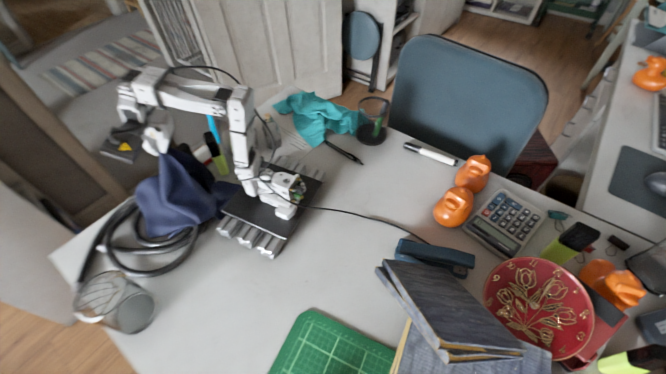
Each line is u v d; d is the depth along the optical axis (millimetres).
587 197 656
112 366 1118
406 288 433
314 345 485
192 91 454
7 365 1120
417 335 432
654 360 367
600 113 1100
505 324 452
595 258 567
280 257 587
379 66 2046
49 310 1107
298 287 549
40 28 3073
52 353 1150
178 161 601
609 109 846
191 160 618
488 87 680
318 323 506
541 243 590
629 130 786
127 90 425
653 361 370
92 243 603
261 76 1770
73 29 3016
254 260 585
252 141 530
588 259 566
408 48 776
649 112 831
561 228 609
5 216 863
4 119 1052
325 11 1657
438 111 821
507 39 2613
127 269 561
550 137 1824
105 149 417
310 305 528
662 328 472
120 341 500
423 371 405
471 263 514
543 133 1848
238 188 674
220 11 1430
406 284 442
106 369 1113
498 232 588
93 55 2640
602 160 722
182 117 2050
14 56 2676
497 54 2457
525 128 671
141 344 496
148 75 430
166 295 546
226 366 473
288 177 571
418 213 642
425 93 818
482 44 2569
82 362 1129
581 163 1257
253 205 622
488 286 473
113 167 1770
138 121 460
